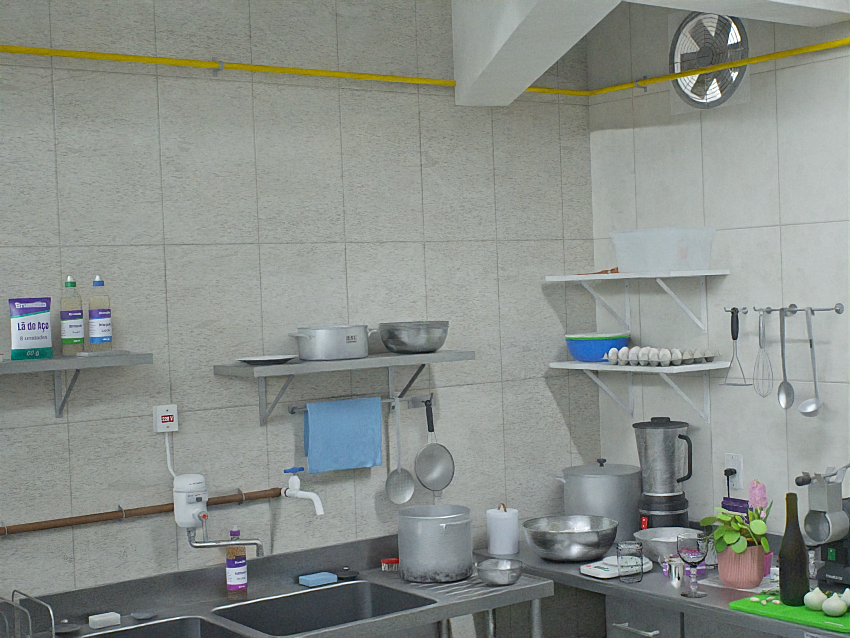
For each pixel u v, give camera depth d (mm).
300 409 4211
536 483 4894
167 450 3980
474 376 4721
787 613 3585
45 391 3784
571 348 4807
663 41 4736
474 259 4722
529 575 4224
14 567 3729
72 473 3832
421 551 4206
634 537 4700
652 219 4818
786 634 3539
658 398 4834
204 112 4088
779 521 4413
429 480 4600
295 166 4282
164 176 4007
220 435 4117
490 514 4578
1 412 3709
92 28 3872
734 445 4555
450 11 4662
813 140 4235
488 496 4757
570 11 3125
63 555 3815
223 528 4122
